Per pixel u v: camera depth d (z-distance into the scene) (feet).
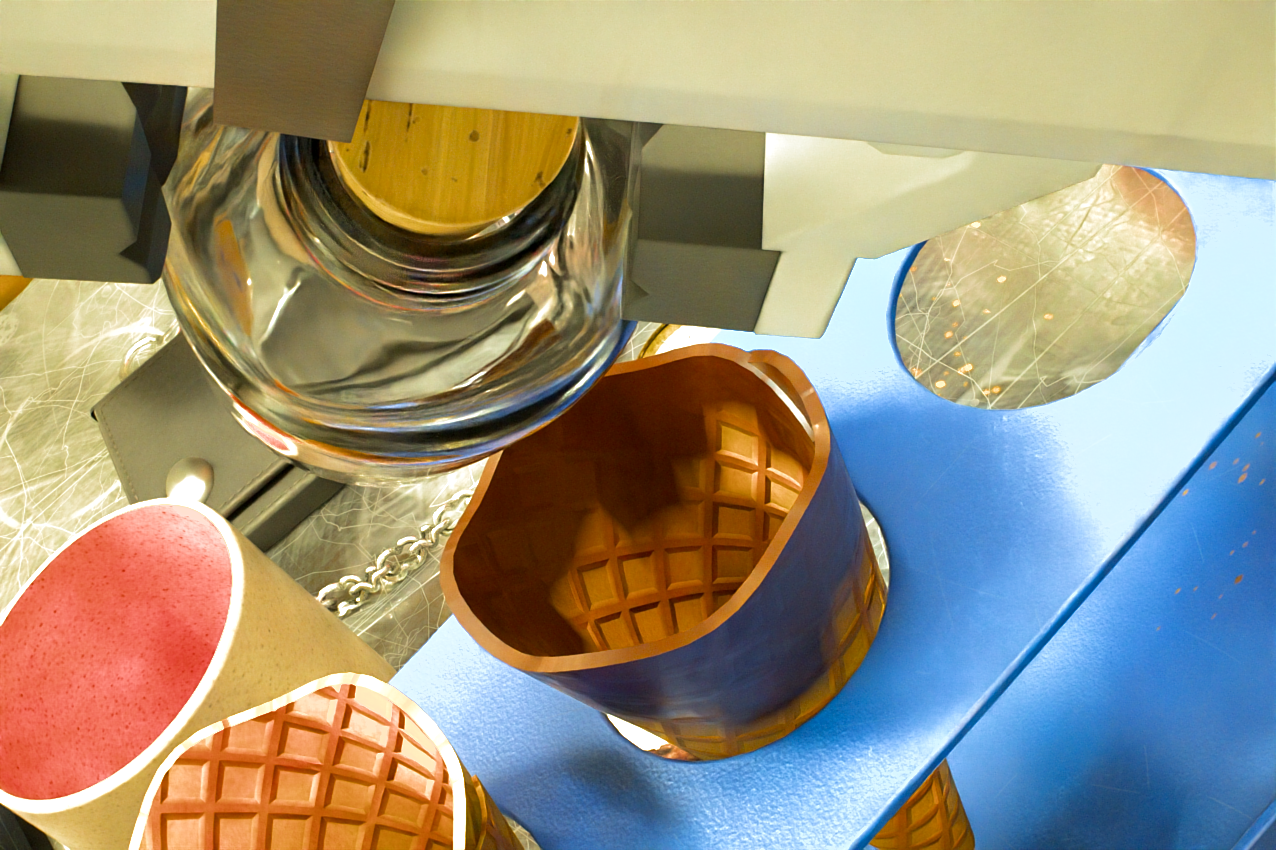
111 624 1.595
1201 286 1.031
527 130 0.391
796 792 0.973
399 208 0.386
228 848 1.041
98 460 2.060
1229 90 0.294
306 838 1.066
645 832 1.003
